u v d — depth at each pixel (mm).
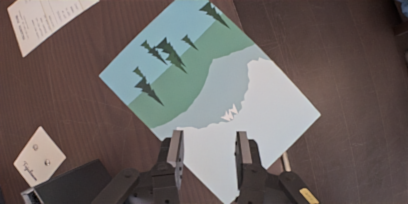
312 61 1045
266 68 261
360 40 1024
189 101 267
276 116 265
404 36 1008
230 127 268
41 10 262
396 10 995
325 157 1084
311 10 1022
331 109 1063
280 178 151
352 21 1017
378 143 1068
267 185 154
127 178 152
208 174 273
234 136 269
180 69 264
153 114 269
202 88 265
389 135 1062
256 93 264
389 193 1089
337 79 1048
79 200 200
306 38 1036
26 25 264
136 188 153
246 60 261
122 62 265
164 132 271
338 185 1094
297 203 136
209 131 269
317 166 1089
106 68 266
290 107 264
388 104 1048
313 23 1028
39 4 261
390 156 1071
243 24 1041
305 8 1022
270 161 270
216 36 259
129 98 268
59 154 277
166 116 269
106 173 272
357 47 1029
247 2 1030
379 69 1034
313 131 1075
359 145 1073
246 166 159
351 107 1058
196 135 270
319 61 1044
